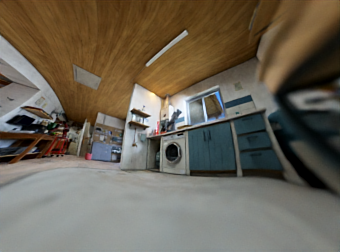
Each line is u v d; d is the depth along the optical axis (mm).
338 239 348
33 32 1489
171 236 251
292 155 880
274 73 375
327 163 336
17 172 1107
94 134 4048
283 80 358
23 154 1988
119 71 2253
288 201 478
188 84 2778
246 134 1113
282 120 954
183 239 243
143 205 460
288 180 760
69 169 1079
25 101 2133
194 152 1580
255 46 1511
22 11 1339
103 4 1126
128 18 1205
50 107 2886
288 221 353
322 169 603
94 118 5199
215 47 1605
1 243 310
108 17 1205
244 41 1443
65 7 1207
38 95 2310
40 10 1284
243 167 1013
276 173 815
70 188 547
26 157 2504
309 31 262
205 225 293
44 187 593
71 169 1089
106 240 243
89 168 1392
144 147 2464
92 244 240
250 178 881
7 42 1683
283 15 296
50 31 1428
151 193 682
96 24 1274
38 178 786
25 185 677
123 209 387
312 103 660
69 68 1956
